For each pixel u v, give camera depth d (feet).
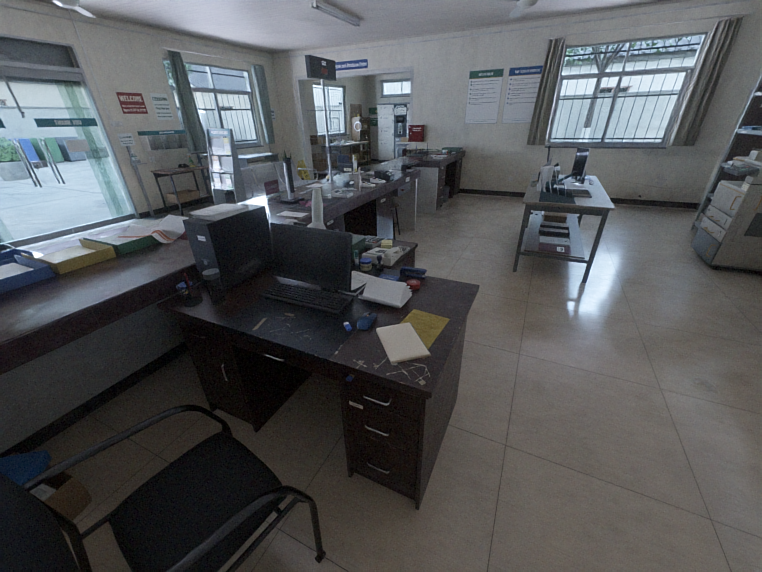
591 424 5.838
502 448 5.449
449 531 4.386
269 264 6.093
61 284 4.876
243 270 5.556
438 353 3.845
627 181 18.948
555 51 17.468
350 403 4.204
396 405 3.842
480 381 6.819
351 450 4.692
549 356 7.478
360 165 37.746
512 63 18.888
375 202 11.533
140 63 17.393
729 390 6.494
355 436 4.494
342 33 19.697
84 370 6.090
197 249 5.130
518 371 7.062
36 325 3.903
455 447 5.480
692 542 4.245
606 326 8.479
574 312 9.099
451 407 5.841
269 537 4.369
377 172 12.269
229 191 23.741
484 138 21.142
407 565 4.068
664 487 4.855
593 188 11.735
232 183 15.756
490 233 15.271
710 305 9.287
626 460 5.232
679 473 5.038
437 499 4.749
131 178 17.981
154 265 5.449
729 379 6.755
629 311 9.090
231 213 5.158
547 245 11.341
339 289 4.946
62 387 5.840
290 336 4.206
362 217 12.023
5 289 4.689
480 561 4.091
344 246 4.690
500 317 8.948
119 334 6.507
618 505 4.643
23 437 5.498
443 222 17.000
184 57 19.305
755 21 14.667
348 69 22.934
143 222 18.092
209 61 20.681
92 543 4.368
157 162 19.017
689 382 6.697
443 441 5.585
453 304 4.834
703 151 17.094
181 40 18.945
